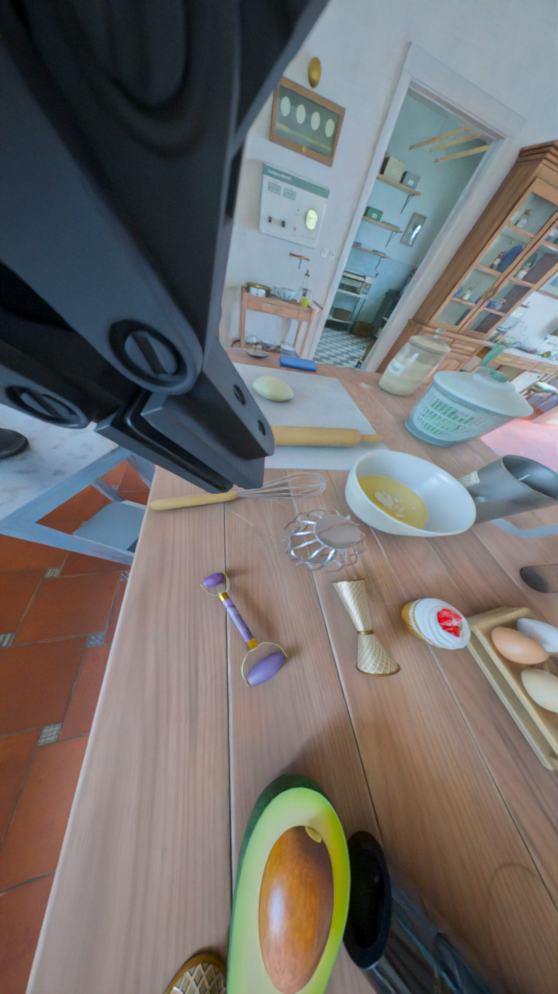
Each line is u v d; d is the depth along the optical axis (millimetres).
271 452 60
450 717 217
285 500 352
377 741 195
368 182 1651
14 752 637
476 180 1724
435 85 1345
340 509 364
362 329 5009
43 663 761
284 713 194
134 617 216
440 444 574
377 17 1168
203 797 158
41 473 399
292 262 2025
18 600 855
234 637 222
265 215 1728
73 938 120
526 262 2197
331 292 2262
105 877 133
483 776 195
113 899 129
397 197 3495
